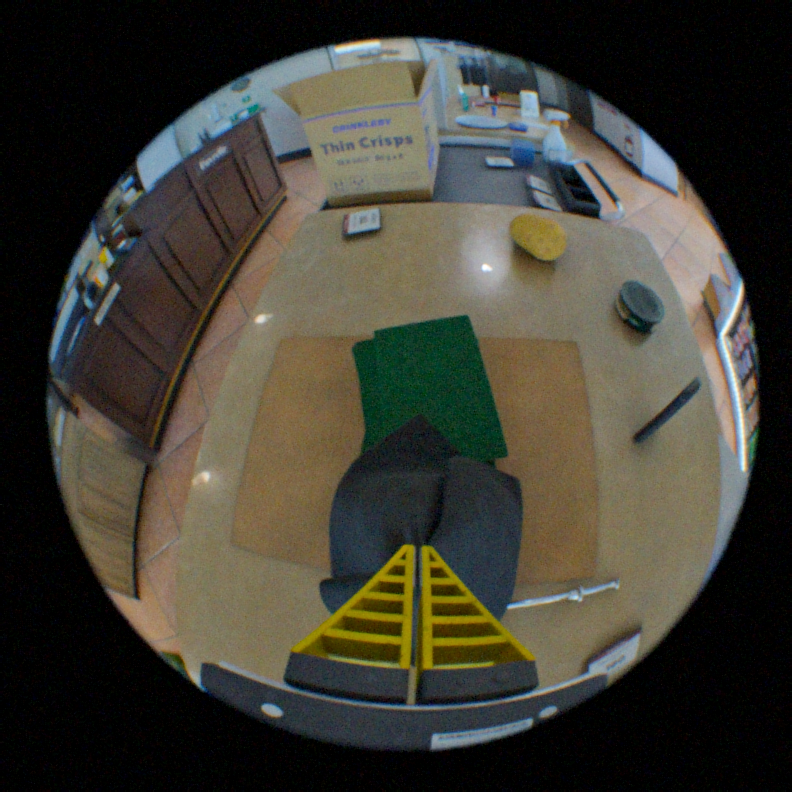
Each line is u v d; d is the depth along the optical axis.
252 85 1.813
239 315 1.828
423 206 0.592
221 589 0.308
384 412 0.350
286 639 0.276
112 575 0.837
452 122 0.913
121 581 0.904
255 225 2.088
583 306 0.430
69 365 0.719
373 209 0.584
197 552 0.333
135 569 1.122
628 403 0.353
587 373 0.380
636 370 0.371
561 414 0.357
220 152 1.426
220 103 1.937
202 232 1.562
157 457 1.448
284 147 2.936
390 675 0.067
